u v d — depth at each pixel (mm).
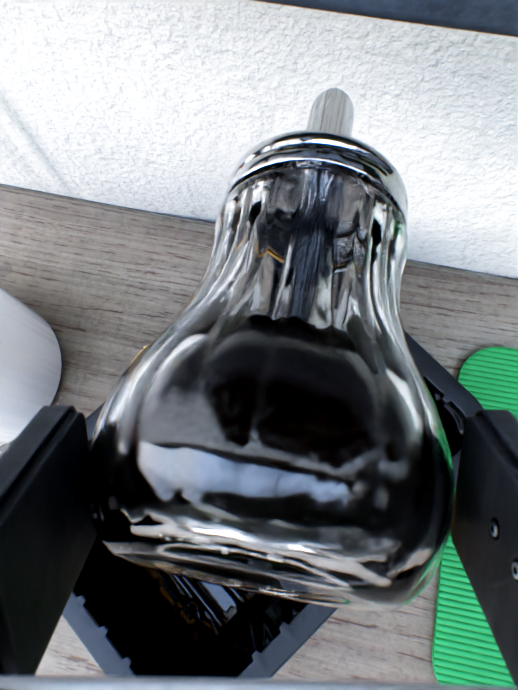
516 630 84
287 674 267
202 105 231
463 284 315
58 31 207
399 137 221
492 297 312
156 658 240
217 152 261
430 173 237
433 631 269
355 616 273
